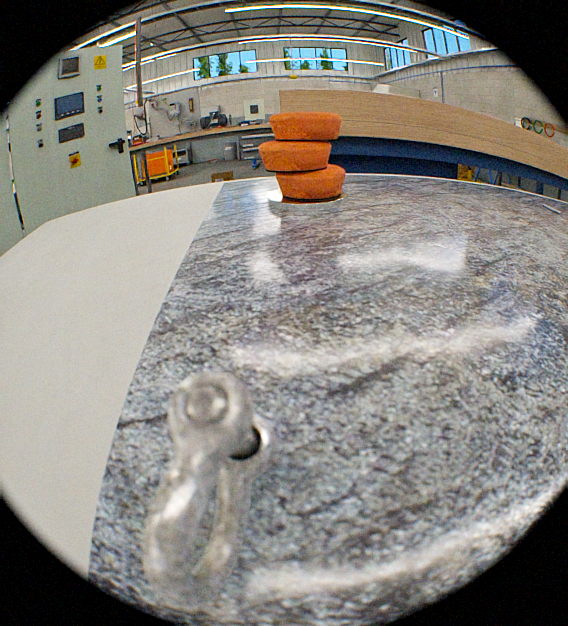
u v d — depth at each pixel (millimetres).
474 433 101
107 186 1543
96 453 104
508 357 133
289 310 185
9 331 185
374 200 383
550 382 111
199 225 336
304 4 3008
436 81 5472
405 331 161
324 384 135
